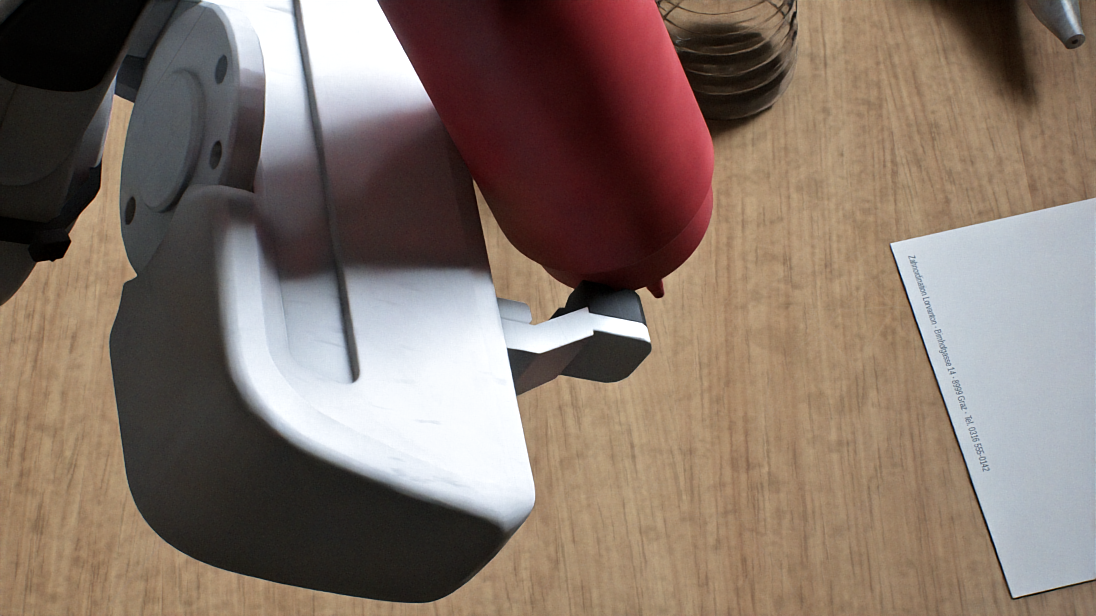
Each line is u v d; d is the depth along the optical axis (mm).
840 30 1038
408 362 566
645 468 937
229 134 569
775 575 909
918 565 906
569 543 923
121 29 516
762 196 997
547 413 953
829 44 1034
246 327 537
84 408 971
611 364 627
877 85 1021
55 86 522
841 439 936
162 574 930
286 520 547
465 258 593
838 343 958
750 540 917
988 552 907
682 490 930
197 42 594
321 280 571
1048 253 971
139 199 608
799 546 914
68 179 542
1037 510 913
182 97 589
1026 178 991
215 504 547
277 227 574
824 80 1025
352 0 626
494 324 587
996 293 963
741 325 966
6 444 965
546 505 932
